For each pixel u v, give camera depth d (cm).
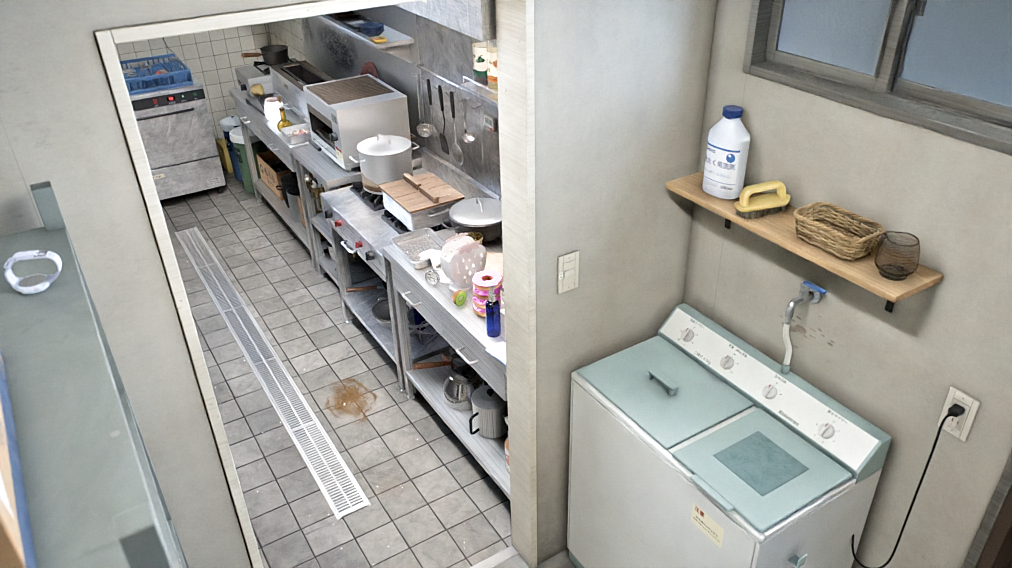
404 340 344.4
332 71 489.7
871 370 202.2
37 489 85.1
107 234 151.1
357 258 449.1
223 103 590.9
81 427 93.5
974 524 189.8
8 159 136.7
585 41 191.9
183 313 165.7
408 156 363.9
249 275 462.9
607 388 229.5
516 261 218.8
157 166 527.6
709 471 199.5
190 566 197.4
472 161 360.2
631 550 239.0
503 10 186.0
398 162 359.5
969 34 164.9
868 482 203.7
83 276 144.1
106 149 144.4
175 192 541.6
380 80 426.8
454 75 350.0
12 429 91.4
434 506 306.8
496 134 333.2
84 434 92.4
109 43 136.5
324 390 369.5
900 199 180.6
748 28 202.3
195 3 141.7
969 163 164.6
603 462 237.5
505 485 292.6
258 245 494.8
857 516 210.1
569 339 237.4
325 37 482.0
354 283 424.0
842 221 191.3
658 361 240.2
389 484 317.3
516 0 180.0
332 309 429.7
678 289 255.7
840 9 184.9
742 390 226.0
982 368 175.9
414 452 332.7
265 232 509.8
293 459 330.7
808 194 202.6
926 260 179.6
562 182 208.0
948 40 168.9
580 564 275.0
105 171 145.9
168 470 181.6
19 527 75.0
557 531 279.6
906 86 179.1
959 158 166.1
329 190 388.5
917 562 208.3
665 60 208.7
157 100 509.6
